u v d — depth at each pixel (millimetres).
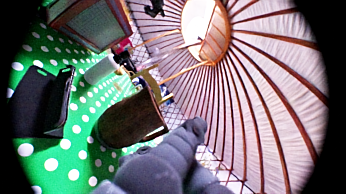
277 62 538
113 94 349
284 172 432
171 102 4902
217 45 1802
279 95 582
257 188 719
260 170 744
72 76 113
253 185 803
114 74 452
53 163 63
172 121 4386
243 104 1270
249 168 977
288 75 467
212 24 1609
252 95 1048
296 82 400
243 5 649
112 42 276
